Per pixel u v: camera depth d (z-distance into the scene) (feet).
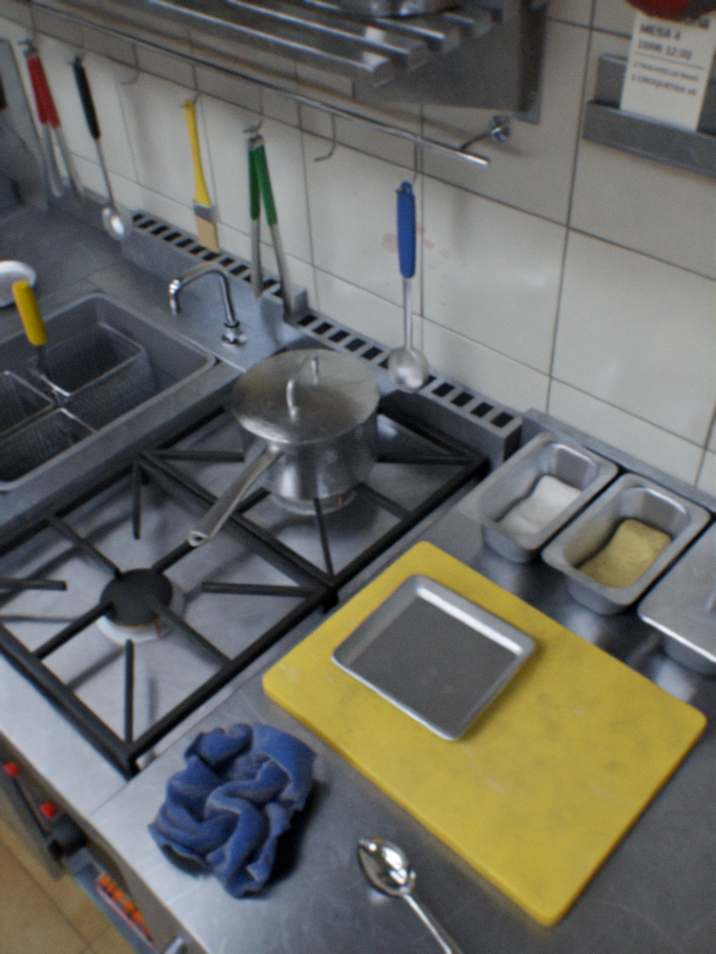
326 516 4.124
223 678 3.373
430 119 3.582
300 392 3.910
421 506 3.916
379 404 4.400
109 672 3.603
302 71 3.917
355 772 3.080
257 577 3.898
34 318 4.652
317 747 3.152
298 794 2.928
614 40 2.919
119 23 4.607
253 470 3.655
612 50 2.940
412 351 3.874
